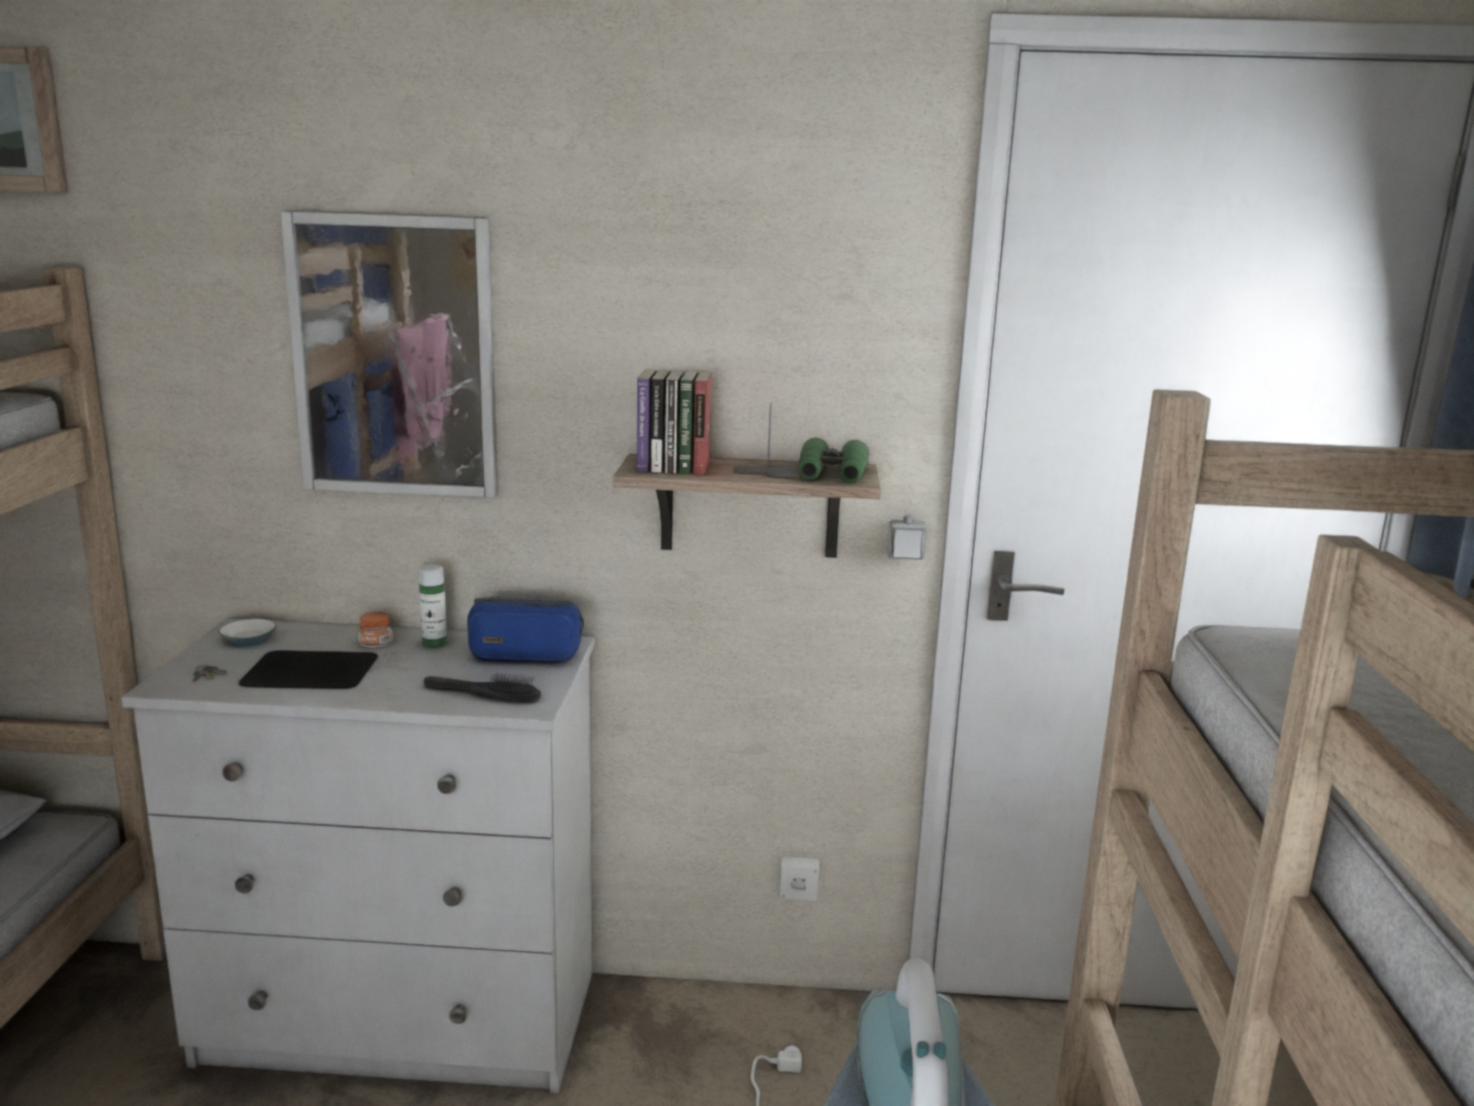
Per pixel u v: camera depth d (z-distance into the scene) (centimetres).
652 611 251.4
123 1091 239.7
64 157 230.4
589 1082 246.0
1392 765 77.9
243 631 247.8
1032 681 251.1
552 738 219.0
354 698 220.0
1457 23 208.8
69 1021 258.7
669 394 221.1
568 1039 251.3
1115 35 211.5
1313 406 230.4
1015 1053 258.1
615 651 254.7
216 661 234.5
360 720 216.1
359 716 215.8
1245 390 230.3
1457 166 215.3
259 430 244.7
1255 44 210.7
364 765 220.1
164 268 235.8
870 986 276.2
